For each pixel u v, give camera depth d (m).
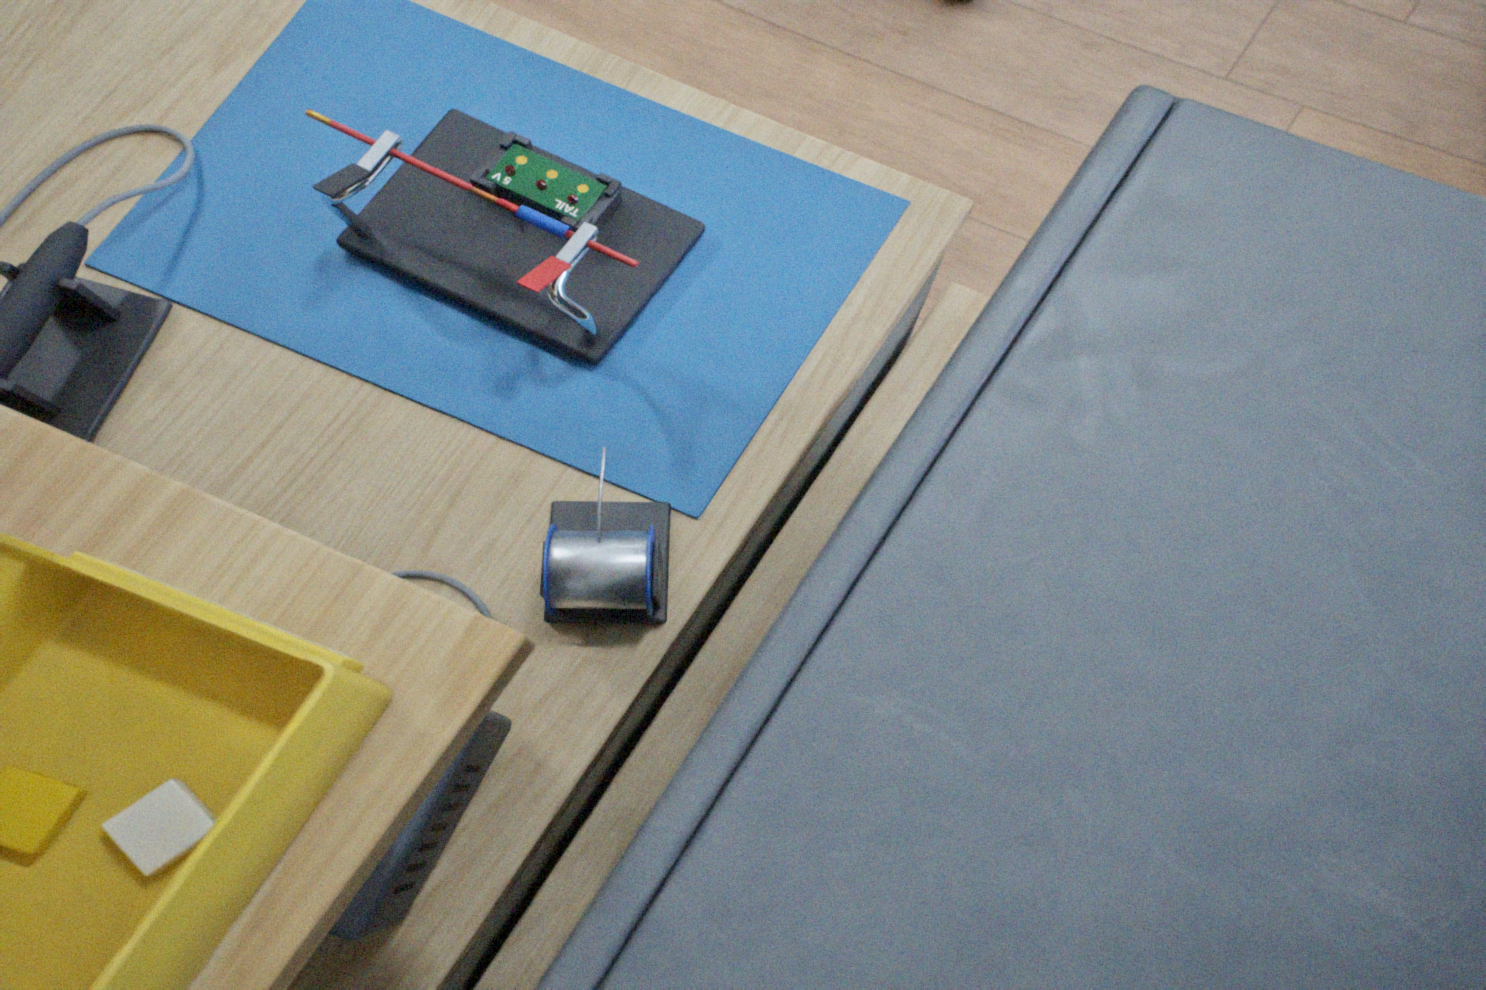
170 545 0.430
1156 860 0.362
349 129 0.713
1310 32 1.872
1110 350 0.407
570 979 0.353
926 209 0.799
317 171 0.803
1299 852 0.363
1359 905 0.360
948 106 1.844
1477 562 0.387
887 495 0.393
